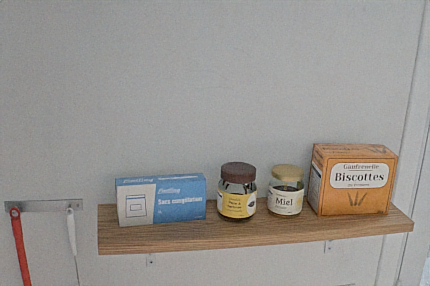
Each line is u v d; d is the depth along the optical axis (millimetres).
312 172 1164
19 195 912
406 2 1172
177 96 1014
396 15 1173
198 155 1083
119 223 936
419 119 1297
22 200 919
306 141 1191
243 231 1021
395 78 1236
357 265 1398
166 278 1150
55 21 834
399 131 1298
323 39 1116
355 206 1163
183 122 1041
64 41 858
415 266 1501
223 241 984
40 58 845
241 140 1117
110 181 1007
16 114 856
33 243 961
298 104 1148
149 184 945
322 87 1159
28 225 943
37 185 927
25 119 870
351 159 1115
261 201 1168
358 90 1203
